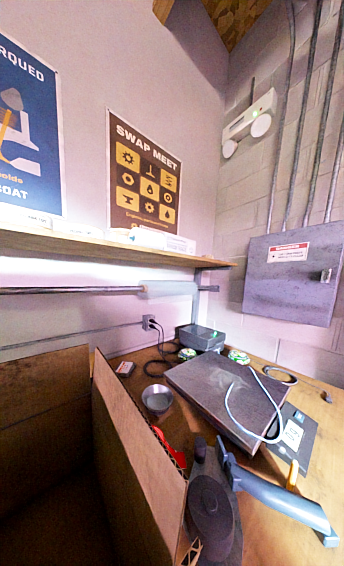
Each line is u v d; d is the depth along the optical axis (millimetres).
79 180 570
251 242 833
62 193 541
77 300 622
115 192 653
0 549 216
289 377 627
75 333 625
